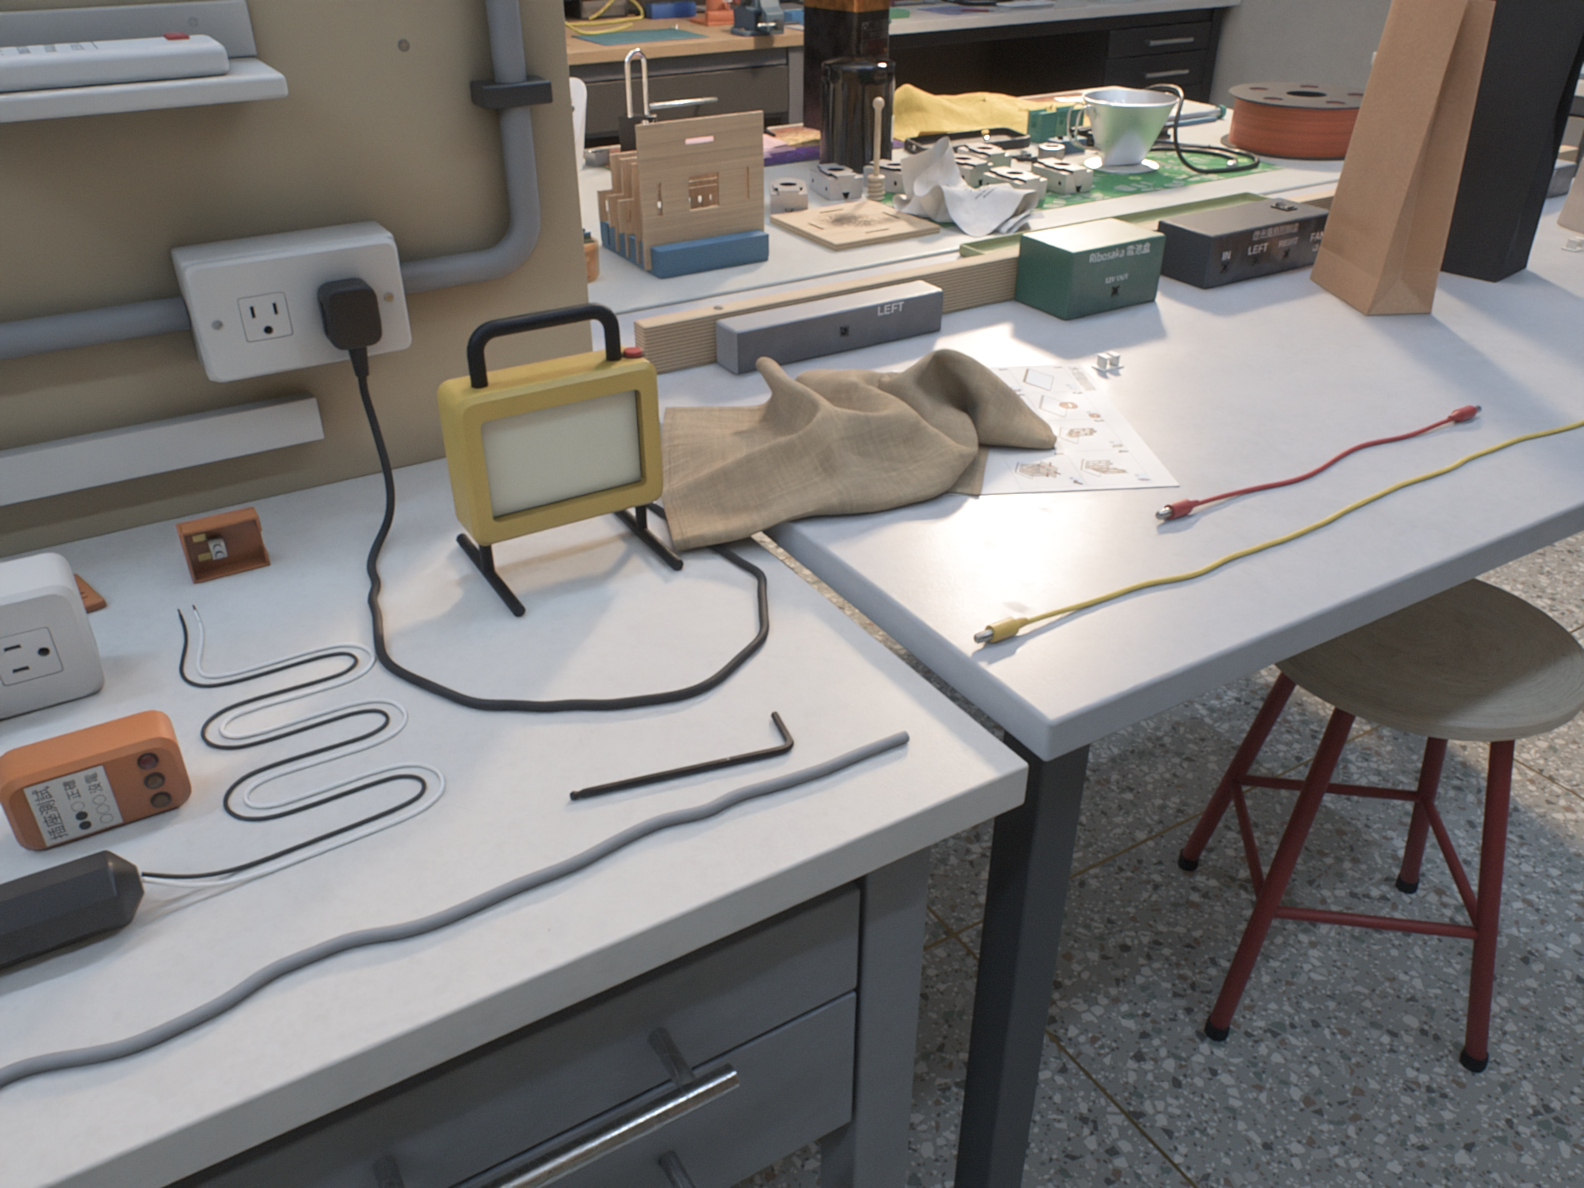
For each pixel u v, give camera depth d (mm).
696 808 552
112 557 760
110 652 670
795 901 541
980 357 997
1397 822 1676
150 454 760
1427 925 1286
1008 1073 785
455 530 789
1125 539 736
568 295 876
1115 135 1537
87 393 743
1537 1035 1376
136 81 632
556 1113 567
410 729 611
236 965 483
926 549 726
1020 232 1274
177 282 742
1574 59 1097
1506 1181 1226
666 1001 573
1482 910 1264
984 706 626
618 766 586
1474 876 1588
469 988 473
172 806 557
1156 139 1676
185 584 732
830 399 861
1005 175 1423
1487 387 940
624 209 1172
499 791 571
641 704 625
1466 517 759
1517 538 749
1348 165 1112
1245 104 1650
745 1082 634
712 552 764
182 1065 443
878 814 557
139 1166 420
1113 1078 1329
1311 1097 1309
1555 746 1817
